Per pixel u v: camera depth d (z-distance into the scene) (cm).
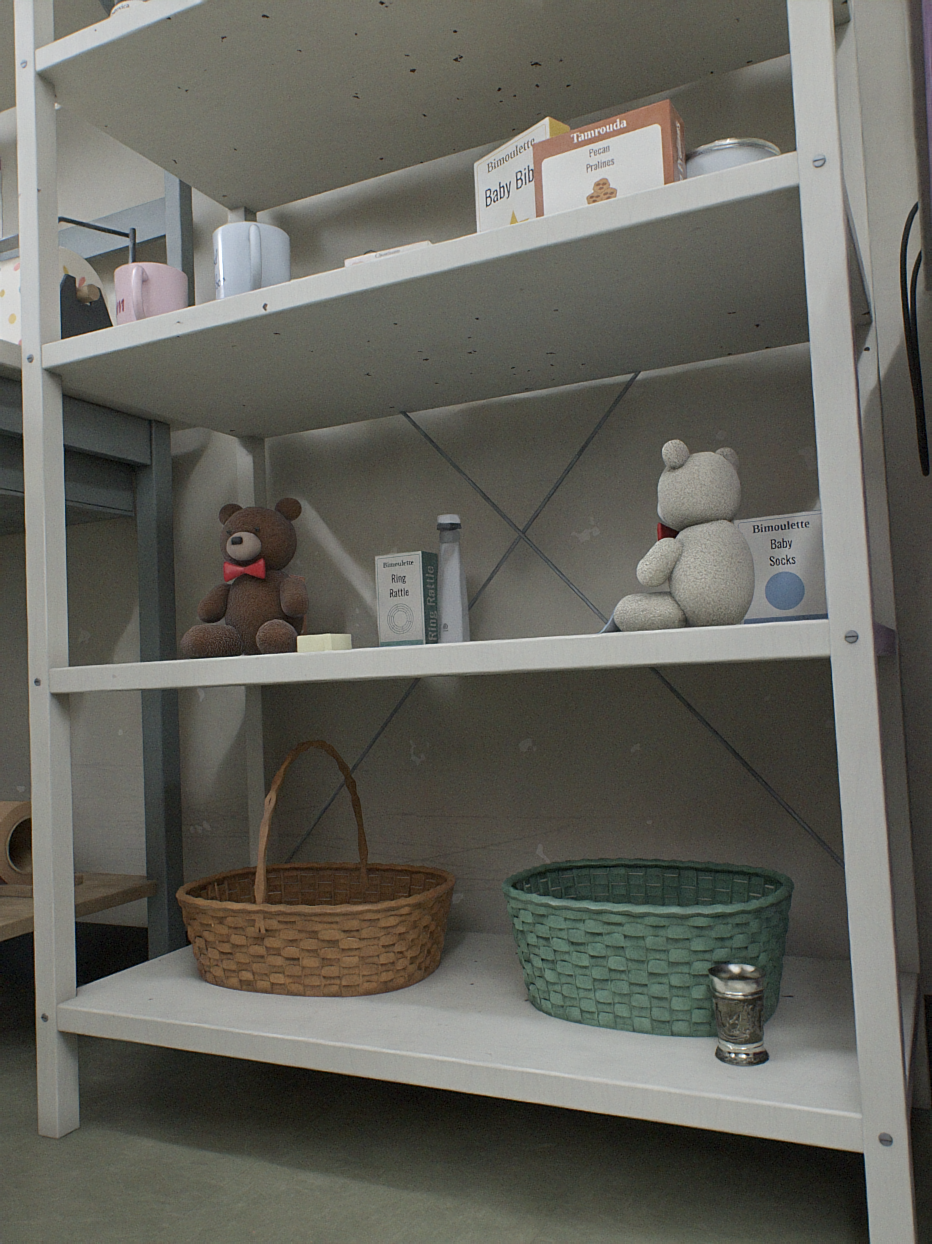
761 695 117.5
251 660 96.7
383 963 105.0
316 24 106.2
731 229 83.0
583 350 112.4
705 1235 82.2
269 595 117.4
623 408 125.9
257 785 141.1
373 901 125.5
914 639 110.6
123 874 148.3
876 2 114.4
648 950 88.8
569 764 127.5
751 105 120.1
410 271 90.4
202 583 154.2
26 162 112.1
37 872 107.9
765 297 98.7
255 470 143.6
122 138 126.2
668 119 85.8
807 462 116.1
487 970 111.7
